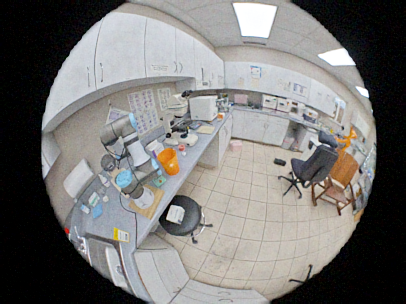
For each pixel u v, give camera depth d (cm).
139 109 72.0
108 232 16.7
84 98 13.8
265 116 188.7
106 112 41.9
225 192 136.1
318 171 59.1
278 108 167.9
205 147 82.8
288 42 59.2
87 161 27.5
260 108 216.1
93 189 32.0
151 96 80.1
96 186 35.5
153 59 39.8
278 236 63.5
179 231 48.1
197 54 79.8
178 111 69.0
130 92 56.8
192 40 61.1
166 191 47.5
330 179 55.9
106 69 16.7
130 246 16.7
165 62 49.9
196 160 70.2
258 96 215.9
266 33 63.4
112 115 46.9
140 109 73.0
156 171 37.6
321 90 91.8
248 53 152.5
